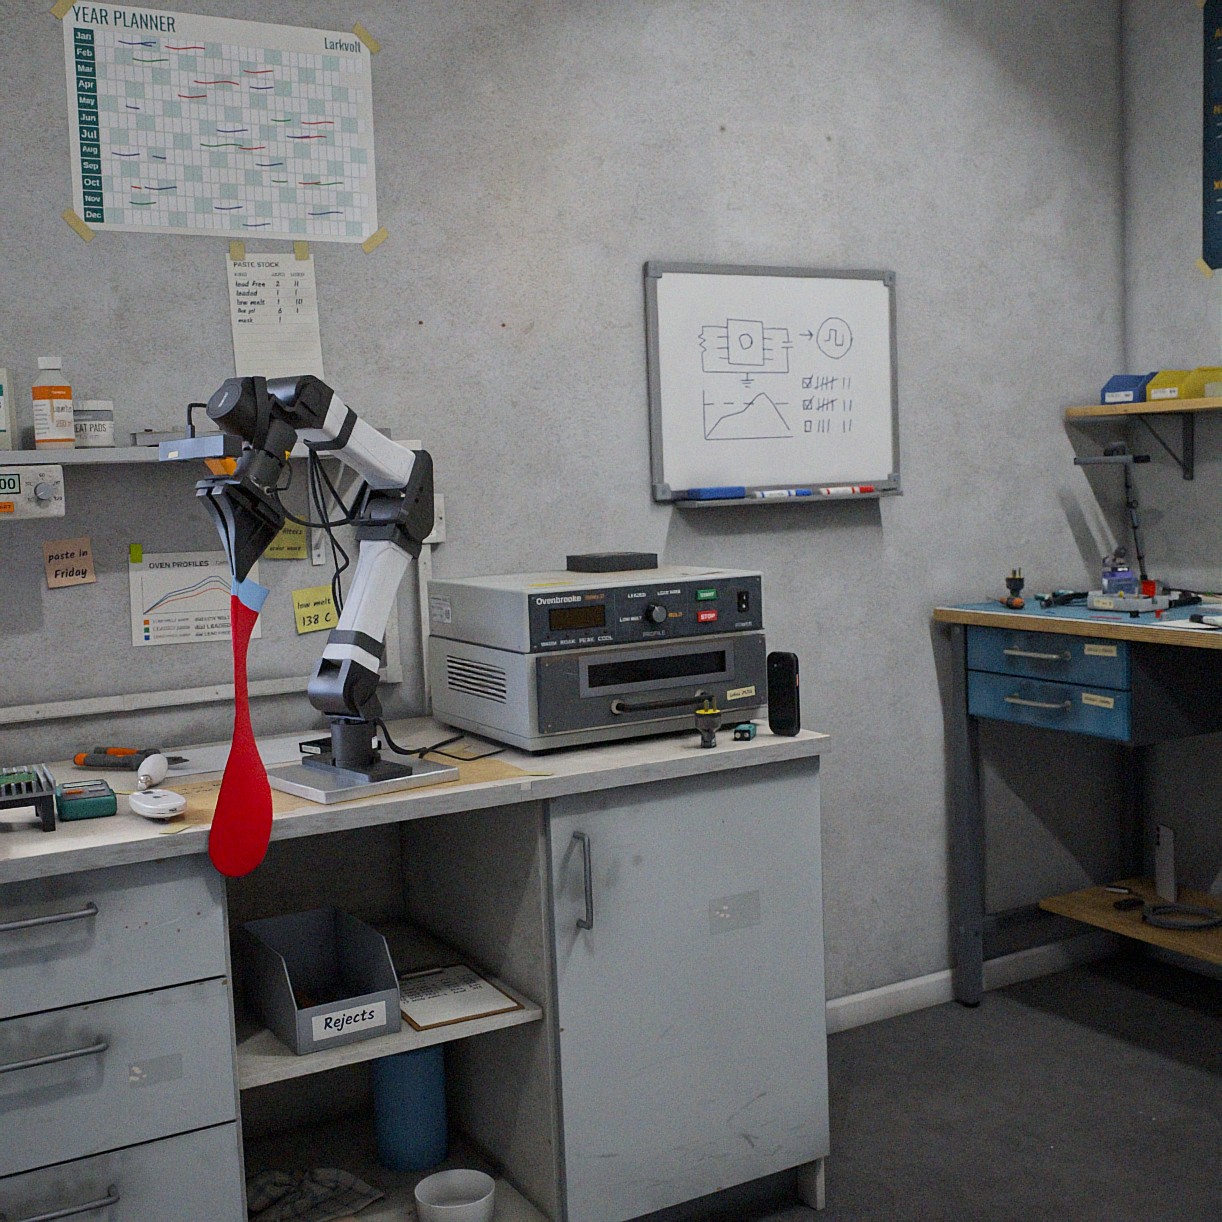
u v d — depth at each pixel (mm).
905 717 3204
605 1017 2154
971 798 3205
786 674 2288
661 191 2829
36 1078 1769
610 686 2234
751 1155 2299
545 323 2726
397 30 2553
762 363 2952
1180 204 3302
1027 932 3424
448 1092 2485
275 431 1909
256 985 2124
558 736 2217
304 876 2510
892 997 3218
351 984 2214
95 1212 1812
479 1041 2352
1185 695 2871
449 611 2416
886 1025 3172
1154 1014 3171
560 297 2738
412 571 2627
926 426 3185
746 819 2256
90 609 2361
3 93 2253
